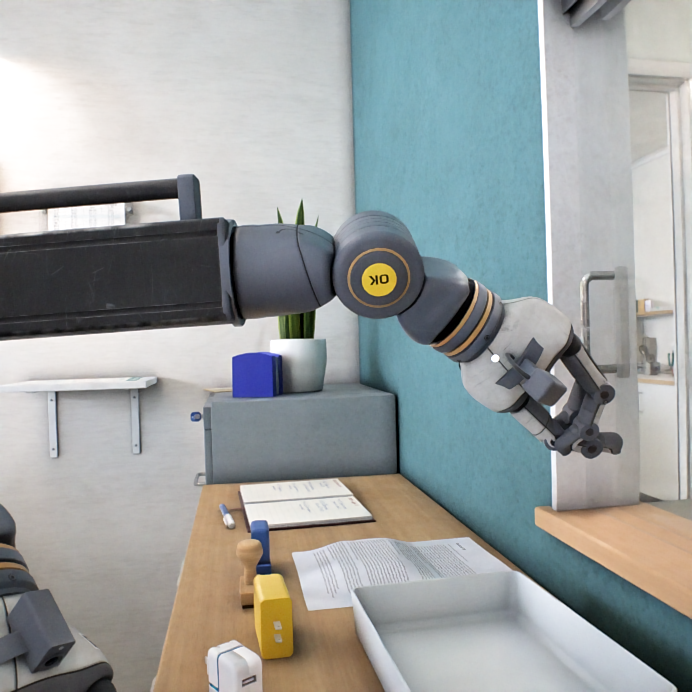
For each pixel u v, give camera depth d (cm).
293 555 94.3
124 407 189.2
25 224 184.4
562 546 75.6
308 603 76.6
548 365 48.5
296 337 168.9
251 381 155.9
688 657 53.8
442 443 120.2
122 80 188.5
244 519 114.3
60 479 186.3
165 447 191.1
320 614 73.5
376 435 151.9
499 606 71.1
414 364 137.9
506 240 89.2
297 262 43.9
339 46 198.9
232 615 73.8
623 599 63.4
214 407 145.8
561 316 48.5
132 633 189.8
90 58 187.0
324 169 198.4
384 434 152.2
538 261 79.9
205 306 43.8
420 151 128.8
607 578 66.2
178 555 191.9
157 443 190.8
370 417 151.6
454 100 108.1
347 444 150.8
